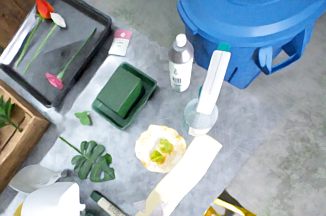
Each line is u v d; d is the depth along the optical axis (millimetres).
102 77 581
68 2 633
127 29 580
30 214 212
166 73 534
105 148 553
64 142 587
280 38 653
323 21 1255
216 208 1281
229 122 480
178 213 485
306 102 1226
